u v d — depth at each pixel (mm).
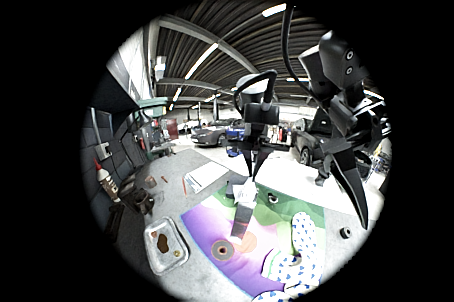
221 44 1211
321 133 1358
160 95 4493
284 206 197
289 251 67
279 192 258
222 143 188
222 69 3303
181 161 509
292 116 8258
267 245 98
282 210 185
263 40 1001
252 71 2993
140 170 327
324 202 169
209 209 207
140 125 275
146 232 62
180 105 9373
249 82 53
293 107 7698
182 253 63
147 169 366
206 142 3105
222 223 165
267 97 58
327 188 225
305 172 397
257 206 216
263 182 370
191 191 271
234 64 2900
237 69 3344
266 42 1089
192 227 141
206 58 2107
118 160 189
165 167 419
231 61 2618
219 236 129
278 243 95
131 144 431
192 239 108
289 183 337
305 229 97
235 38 1063
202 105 12332
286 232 116
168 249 58
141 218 95
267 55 1863
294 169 446
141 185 224
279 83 4500
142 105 378
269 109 78
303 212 153
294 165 492
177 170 401
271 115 80
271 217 171
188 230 129
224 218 181
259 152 162
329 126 1050
